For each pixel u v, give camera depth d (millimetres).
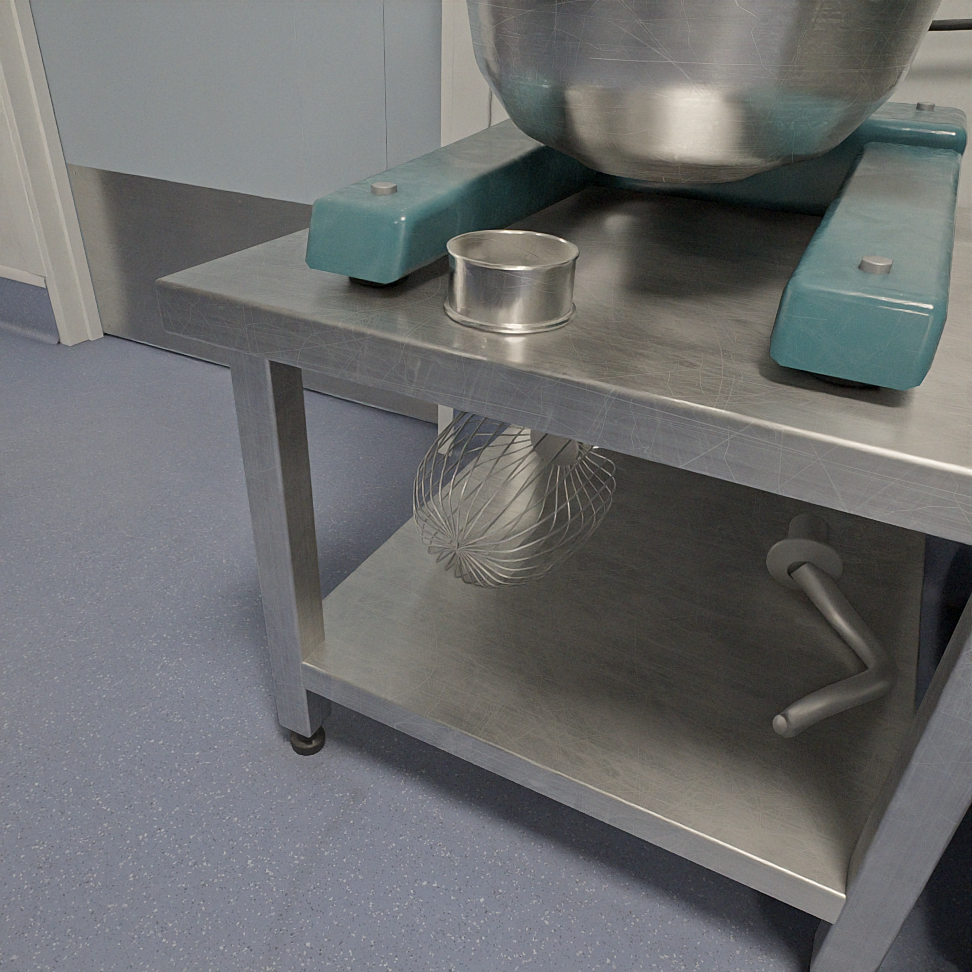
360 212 534
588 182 797
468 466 1068
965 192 871
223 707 881
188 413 1469
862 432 401
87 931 670
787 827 619
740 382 447
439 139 1199
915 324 410
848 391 442
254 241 1449
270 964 653
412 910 695
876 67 457
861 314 419
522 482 1038
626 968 660
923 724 487
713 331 514
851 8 421
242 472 1301
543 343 486
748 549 930
